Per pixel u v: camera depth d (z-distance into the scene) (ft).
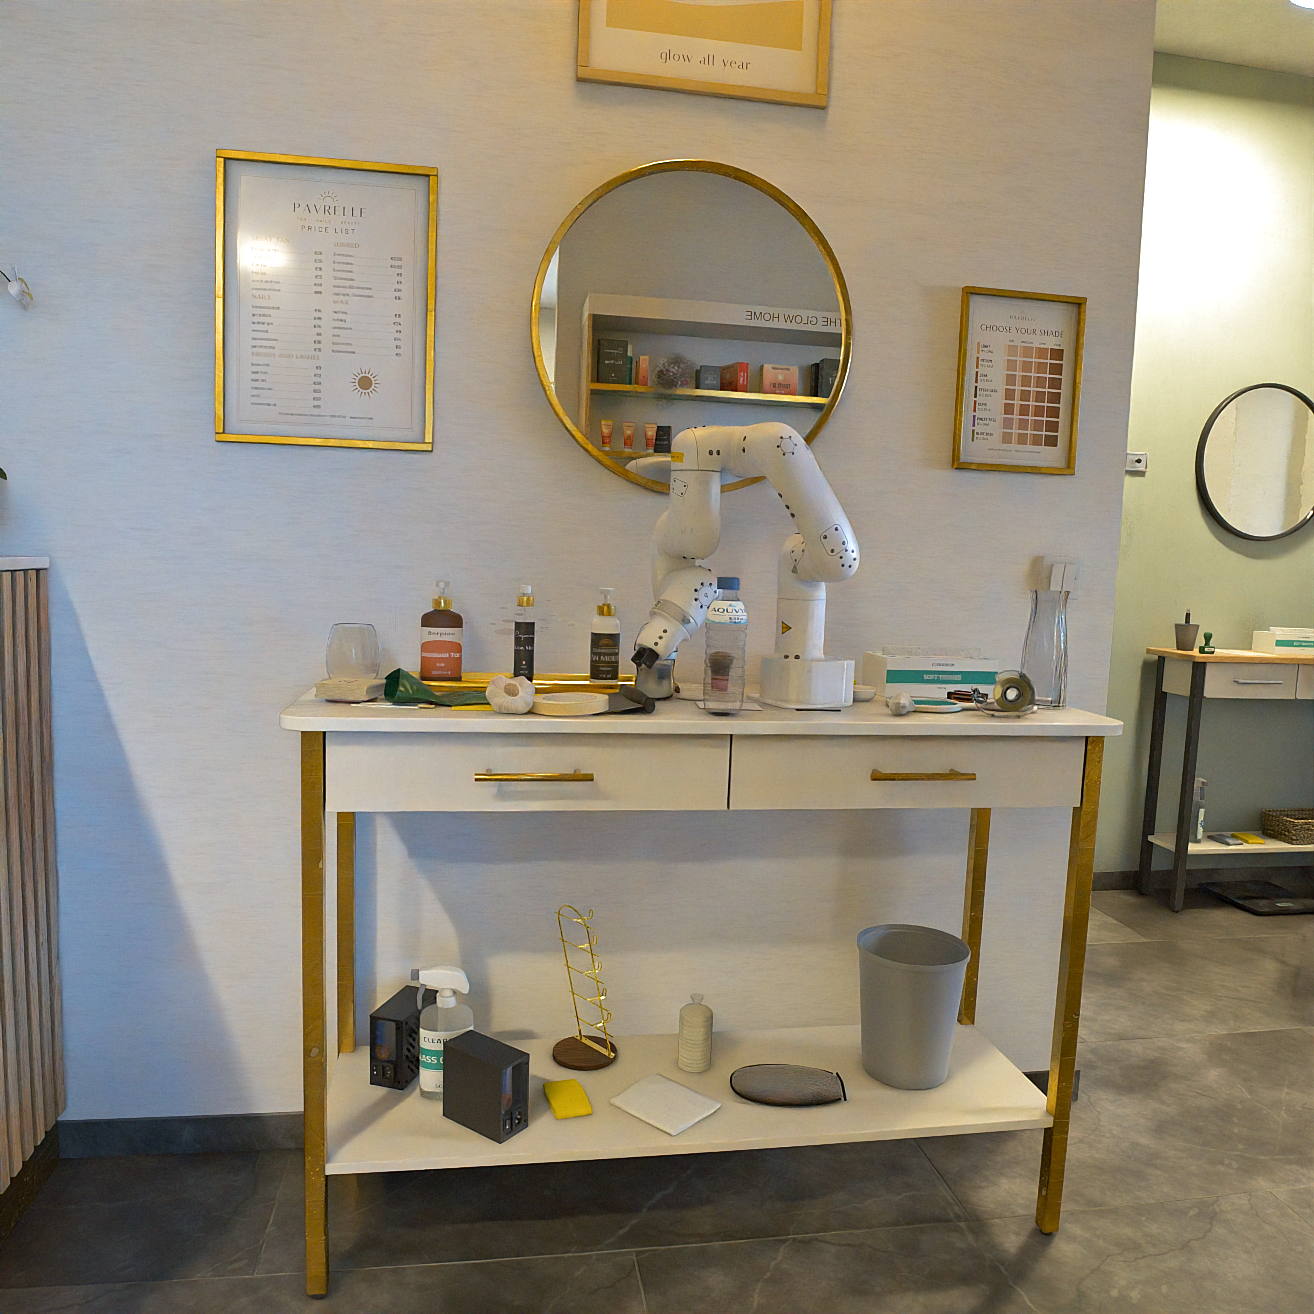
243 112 5.588
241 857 6.026
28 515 5.627
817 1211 5.827
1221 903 11.561
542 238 5.932
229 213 5.614
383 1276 5.158
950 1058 6.227
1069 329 6.517
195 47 5.510
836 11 6.072
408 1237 5.468
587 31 5.793
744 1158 6.331
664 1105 5.528
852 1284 5.231
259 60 5.572
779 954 6.670
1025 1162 6.372
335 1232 5.479
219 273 5.608
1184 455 11.508
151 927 5.981
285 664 5.950
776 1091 5.674
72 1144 6.006
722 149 6.049
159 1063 6.074
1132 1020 8.459
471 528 6.045
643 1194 5.932
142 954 5.989
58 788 5.810
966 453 6.489
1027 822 6.870
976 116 6.286
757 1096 5.635
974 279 6.398
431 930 6.266
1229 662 10.858
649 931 6.503
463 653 6.117
